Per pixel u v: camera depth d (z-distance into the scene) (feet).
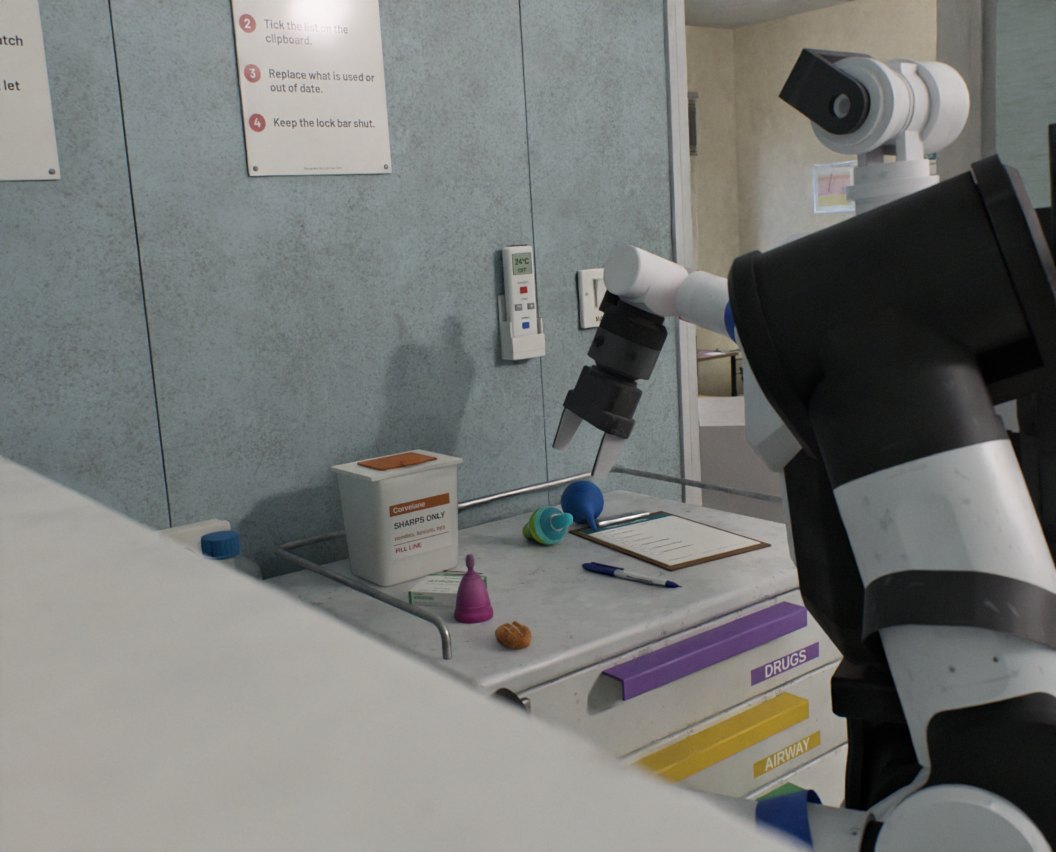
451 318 5.319
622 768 0.412
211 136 4.514
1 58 3.999
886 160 23.095
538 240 5.599
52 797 0.416
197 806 0.403
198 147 4.486
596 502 5.214
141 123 4.338
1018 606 1.676
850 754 2.753
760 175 25.732
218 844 0.376
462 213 5.301
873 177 2.513
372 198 4.995
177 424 4.541
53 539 0.803
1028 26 7.720
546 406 5.734
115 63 4.271
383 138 4.985
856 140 2.422
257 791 0.411
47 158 4.126
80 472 4.321
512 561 4.764
